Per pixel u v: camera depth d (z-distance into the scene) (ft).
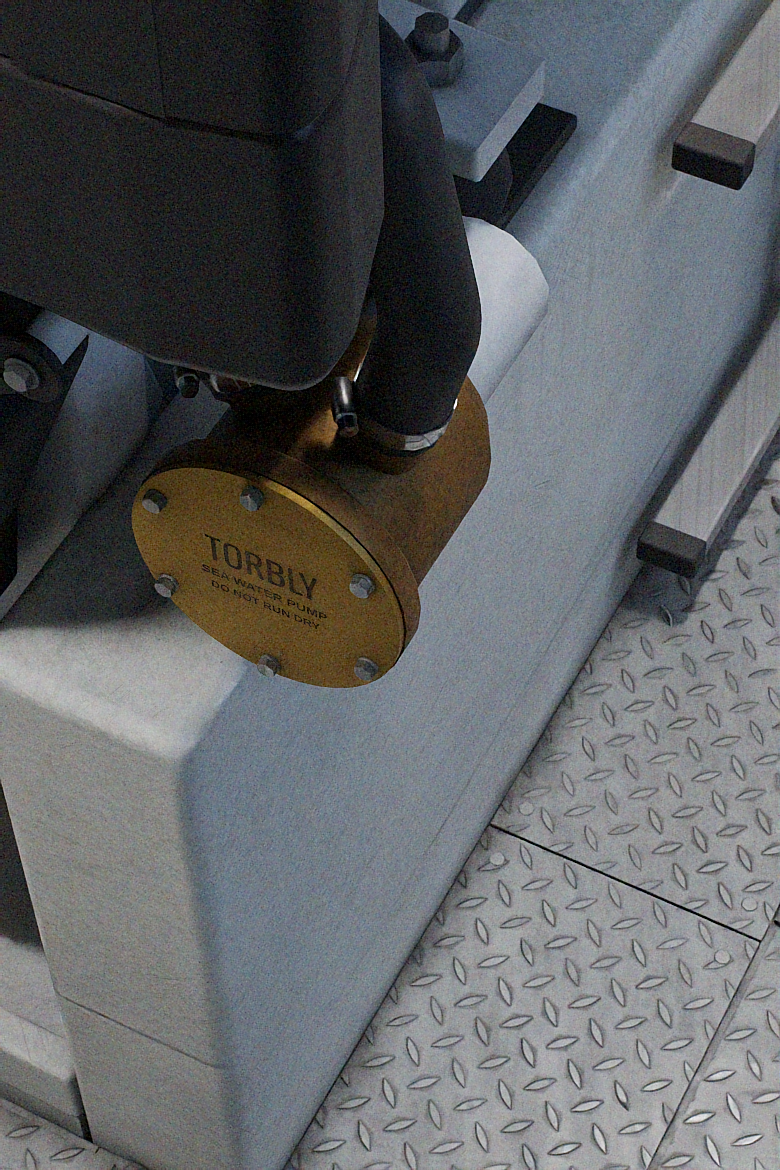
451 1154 5.018
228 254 2.600
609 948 5.300
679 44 4.669
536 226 4.357
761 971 5.261
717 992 5.231
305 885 4.455
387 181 3.020
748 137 4.723
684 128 4.738
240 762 3.913
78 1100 4.974
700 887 5.388
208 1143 4.759
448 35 4.055
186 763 3.723
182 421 4.087
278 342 2.683
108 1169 5.013
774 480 6.091
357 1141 5.039
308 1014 4.773
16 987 5.195
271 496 3.319
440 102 4.074
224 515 3.408
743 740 5.622
